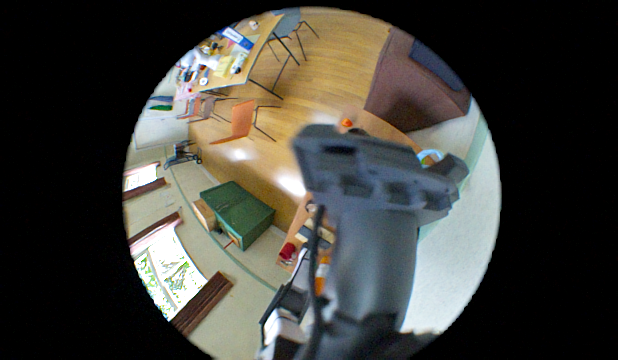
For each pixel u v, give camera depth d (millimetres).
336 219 80
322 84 868
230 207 1350
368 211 50
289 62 800
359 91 792
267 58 803
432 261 179
